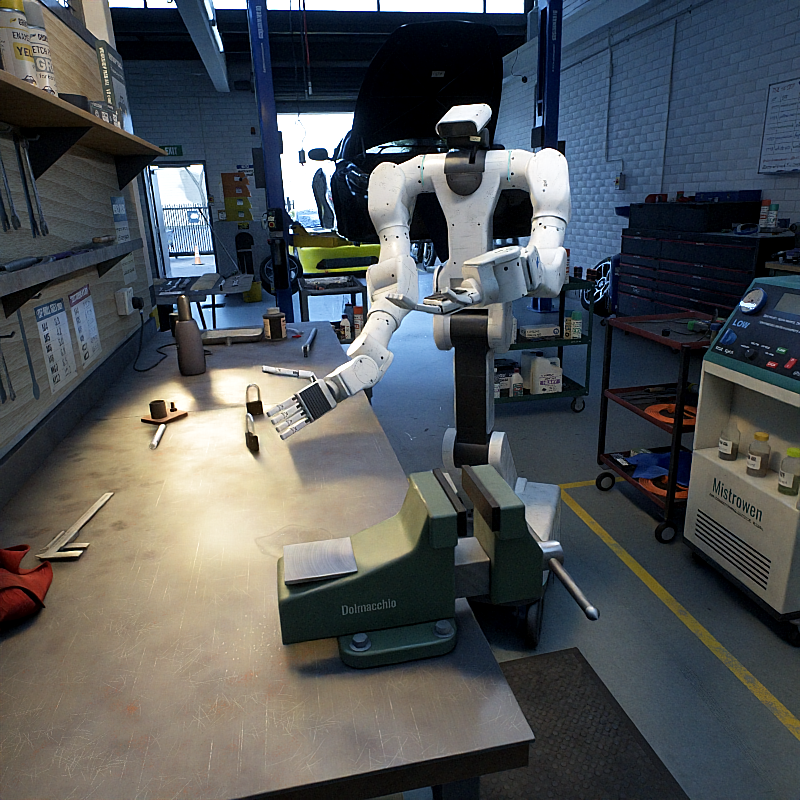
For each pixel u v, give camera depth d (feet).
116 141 5.807
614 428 12.870
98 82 6.984
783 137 16.096
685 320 9.401
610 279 21.825
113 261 6.253
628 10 22.210
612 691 6.121
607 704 5.922
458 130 5.441
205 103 33.543
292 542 3.298
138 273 8.067
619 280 20.565
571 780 5.172
